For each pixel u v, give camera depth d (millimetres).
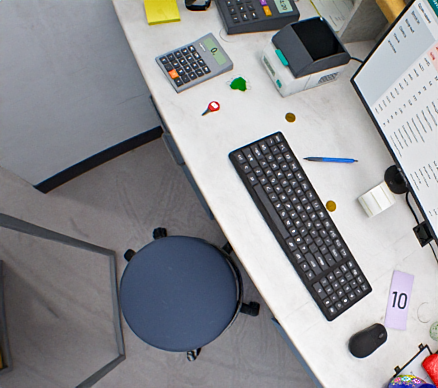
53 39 473
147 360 1152
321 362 650
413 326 780
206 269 830
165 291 766
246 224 594
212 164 566
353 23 662
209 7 565
